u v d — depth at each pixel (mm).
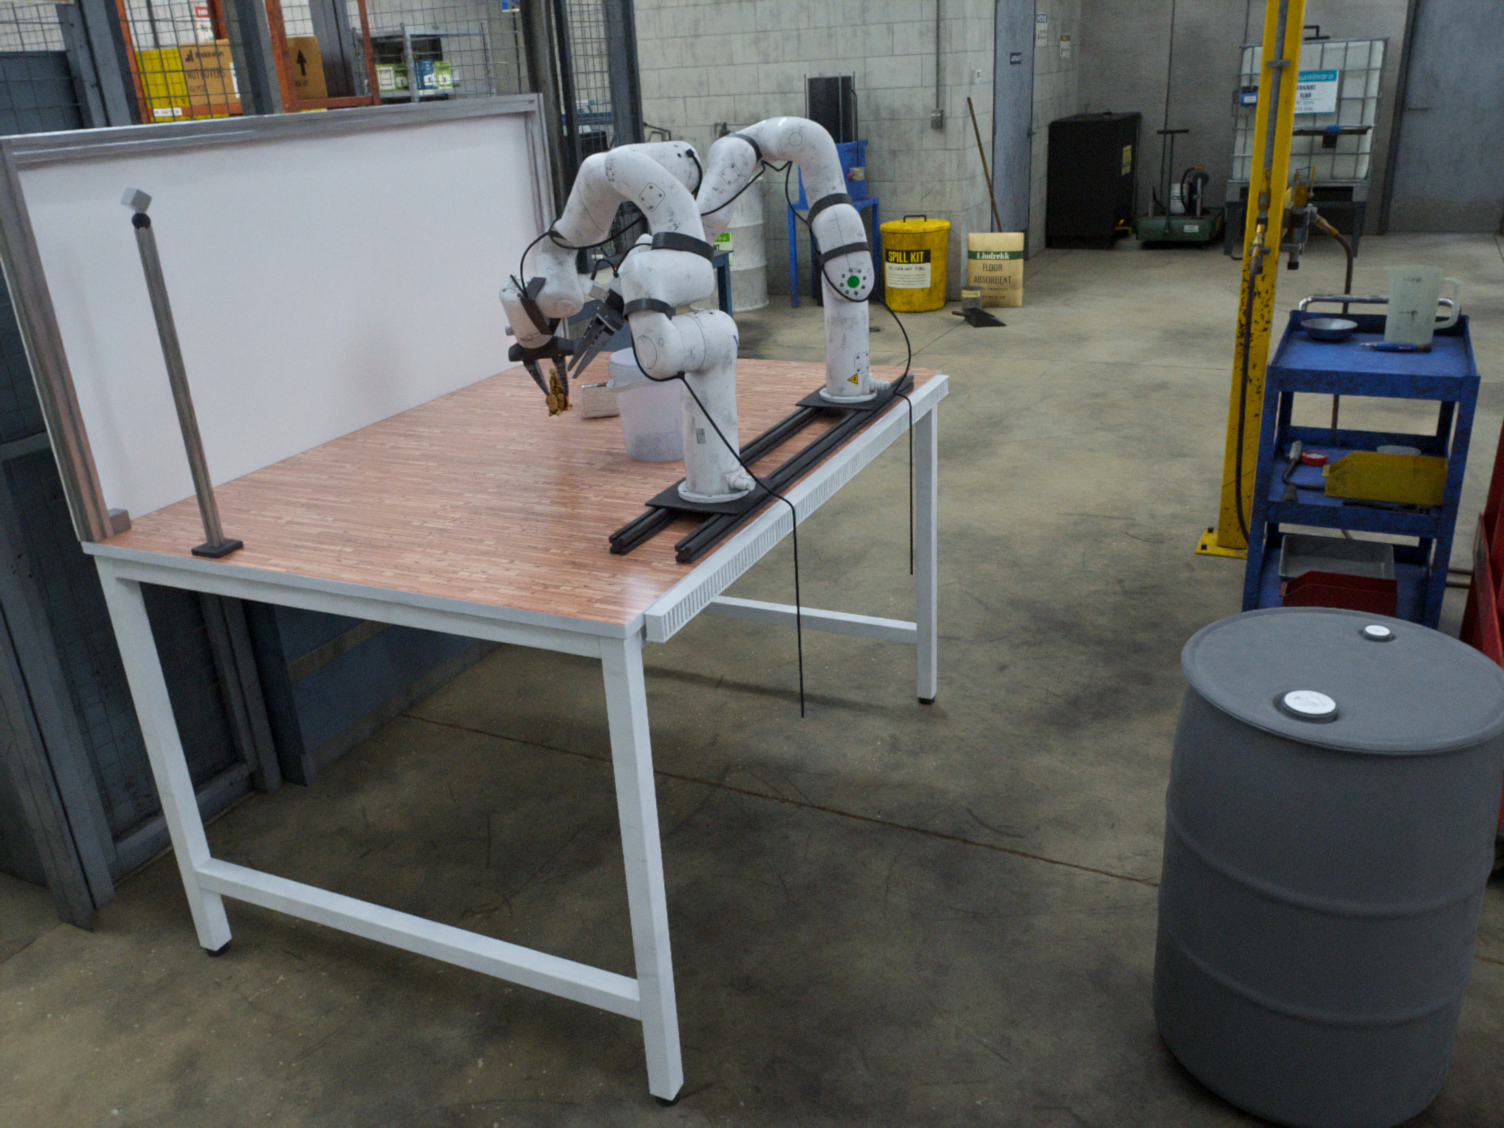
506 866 2765
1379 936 1795
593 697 3488
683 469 2394
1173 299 8329
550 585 1889
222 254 2402
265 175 2476
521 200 3253
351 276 2723
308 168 2576
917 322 8070
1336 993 1843
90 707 2682
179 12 7158
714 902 2608
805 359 7252
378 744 3305
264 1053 2269
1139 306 8172
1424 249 9639
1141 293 8585
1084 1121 2028
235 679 2967
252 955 2527
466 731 3345
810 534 4589
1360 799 1729
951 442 5568
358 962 2490
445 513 2227
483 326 3167
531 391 3046
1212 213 10505
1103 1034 2203
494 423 2784
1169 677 3418
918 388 2878
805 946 2464
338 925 2305
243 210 2436
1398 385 2926
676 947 2481
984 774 3012
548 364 3317
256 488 2426
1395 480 3231
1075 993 2302
